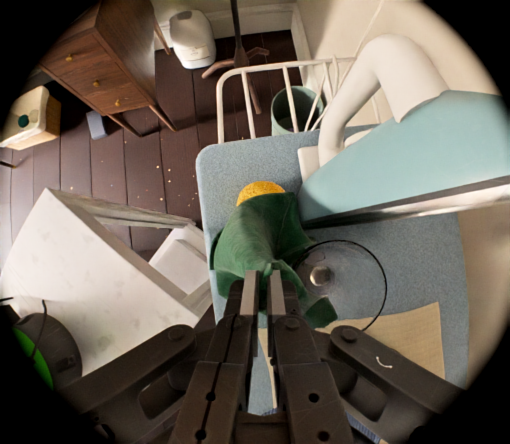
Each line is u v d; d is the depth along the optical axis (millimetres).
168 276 945
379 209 142
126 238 1210
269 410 300
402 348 309
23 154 1259
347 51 708
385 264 319
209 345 71
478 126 85
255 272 117
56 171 1245
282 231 276
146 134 1250
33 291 345
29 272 348
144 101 911
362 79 176
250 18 1176
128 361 63
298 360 65
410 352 308
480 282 352
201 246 1053
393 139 132
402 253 320
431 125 107
